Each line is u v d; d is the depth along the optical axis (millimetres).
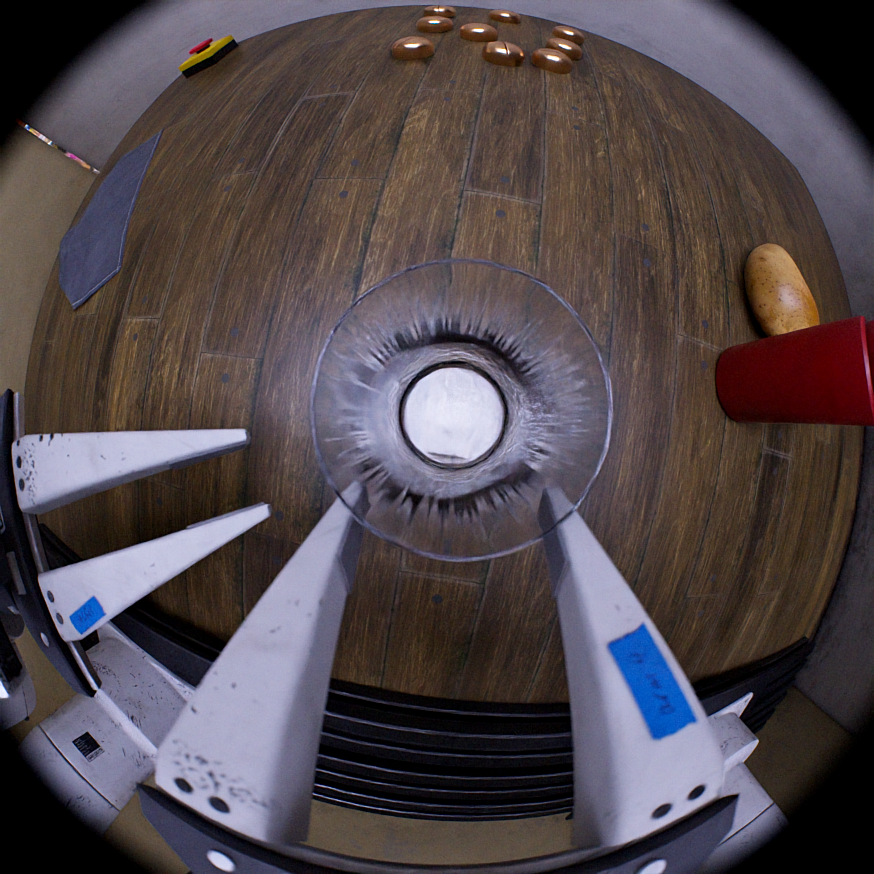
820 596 214
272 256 215
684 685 51
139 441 103
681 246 209
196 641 210
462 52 204
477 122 209
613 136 206
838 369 86
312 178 213
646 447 214
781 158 191
